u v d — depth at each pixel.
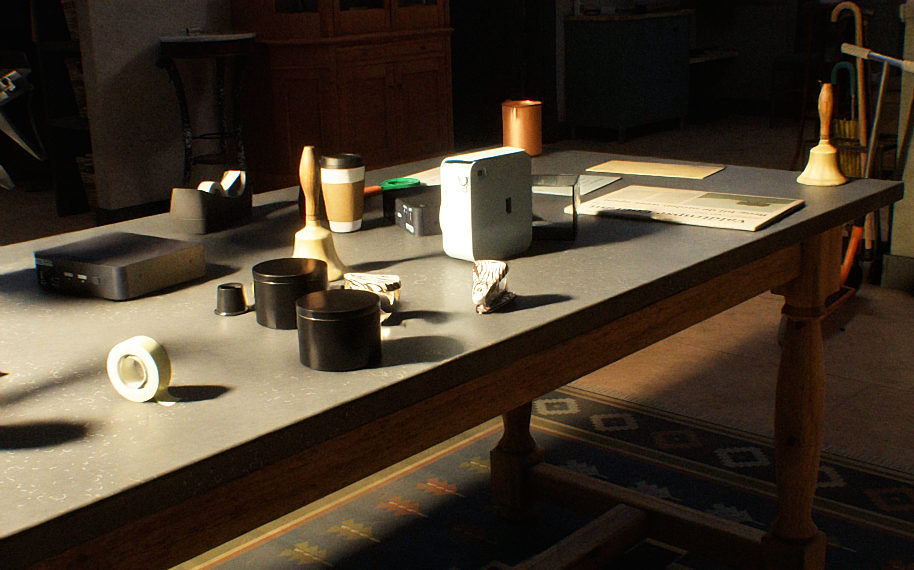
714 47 8.580
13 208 6.084
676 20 7.771
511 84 7.628
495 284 1.267
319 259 1.283
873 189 1.866
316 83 5.549
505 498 2.474
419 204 1.655
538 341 1.225
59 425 0.992
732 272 1.733
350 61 5.608
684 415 3.046
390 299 1.219
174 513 1.028
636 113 7.580
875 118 3.747
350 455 1.183
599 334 1.491
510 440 2.447
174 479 0.898
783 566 2.054
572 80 7.675
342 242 1.621
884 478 2.638
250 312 1.303
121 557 0.993
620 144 7.546
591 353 1.484
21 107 1.374
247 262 1.527
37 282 1.460
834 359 3.436
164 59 5.208
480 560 2.333
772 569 2.070
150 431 0.973
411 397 1.089
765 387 3.231
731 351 3.534
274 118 5.592
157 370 1.023
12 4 6.121
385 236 1.649
